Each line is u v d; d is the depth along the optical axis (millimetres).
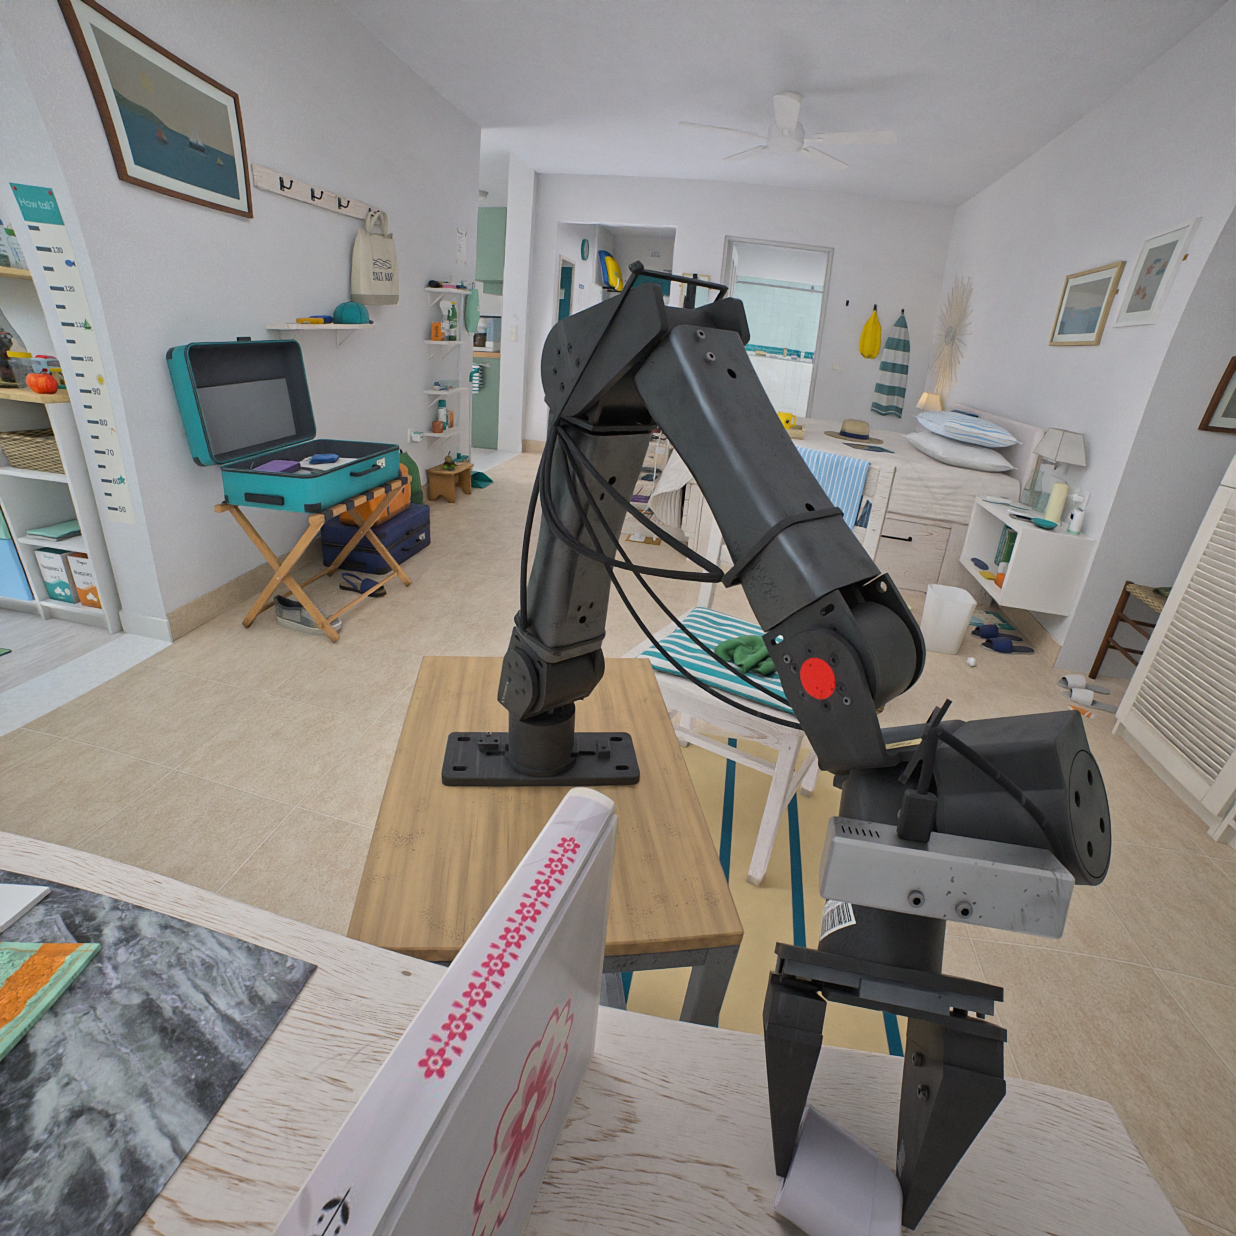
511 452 5798
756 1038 340
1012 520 2493
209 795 1456
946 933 1265
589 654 551
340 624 2335
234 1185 255
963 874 204
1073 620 2459
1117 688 2414
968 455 2972
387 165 2907
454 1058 145
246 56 2006
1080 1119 306
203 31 1856
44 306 1704
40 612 2162
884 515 1402
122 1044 299
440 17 2431
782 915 1302
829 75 2633
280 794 1499
